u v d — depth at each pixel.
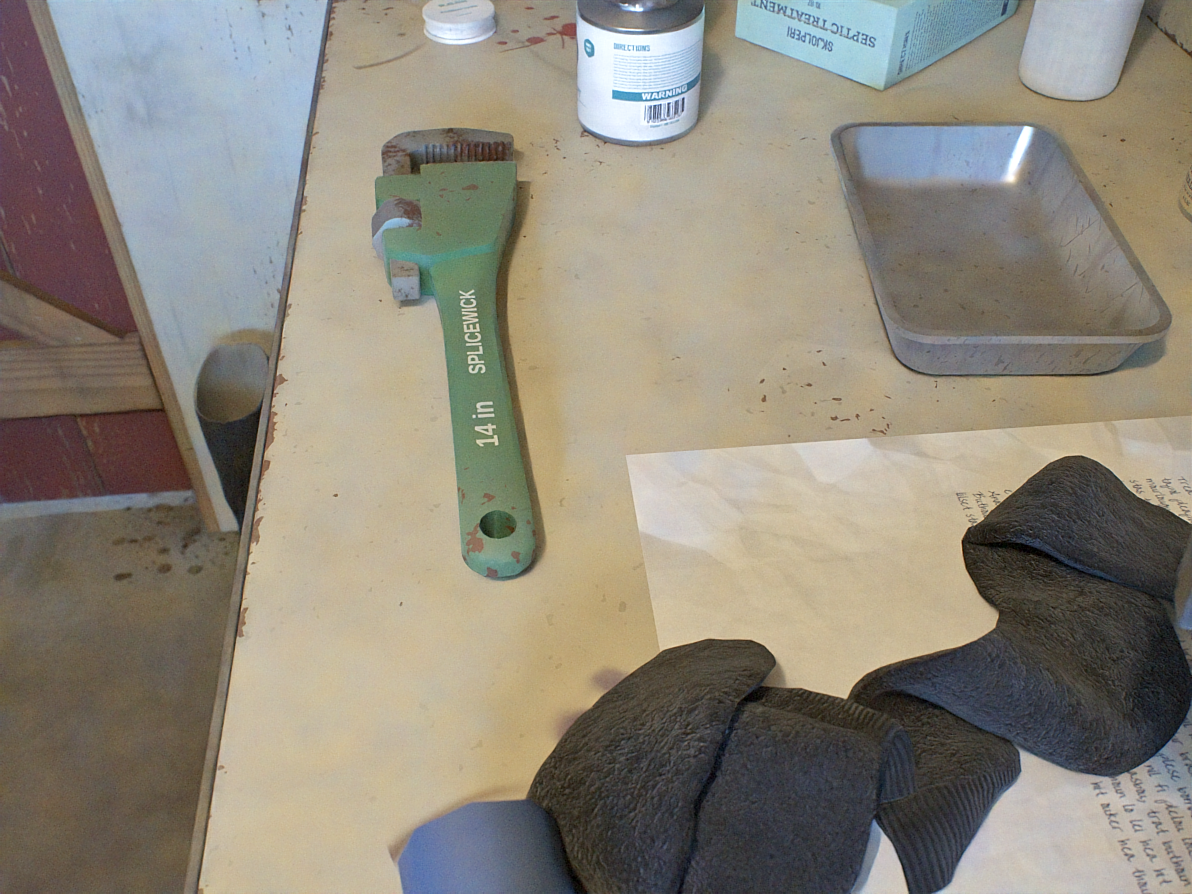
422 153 0.657
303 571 0.454
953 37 0.788
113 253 1.335
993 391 0.533
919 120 0.728
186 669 1.487
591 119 0.705
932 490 0.485
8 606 1.564
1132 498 0.462
